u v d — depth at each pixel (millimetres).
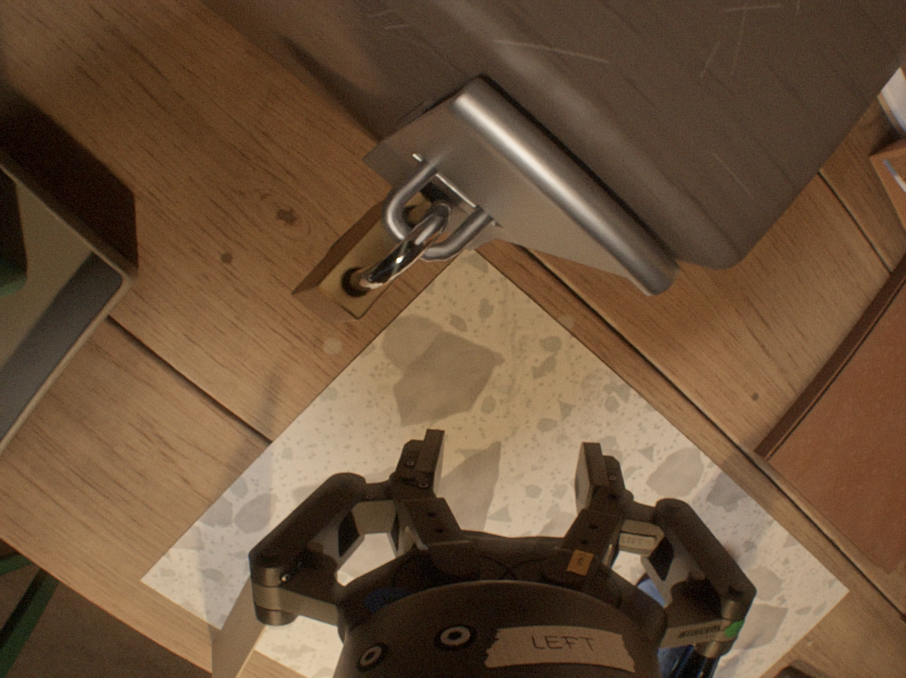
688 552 195
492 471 371
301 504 209
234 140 315
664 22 89
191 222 319
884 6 95
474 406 361
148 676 1171
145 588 350
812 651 459
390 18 111
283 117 318
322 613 177
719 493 402
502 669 116
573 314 362
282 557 182
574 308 362
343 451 354
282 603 181
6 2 278
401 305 345
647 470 388
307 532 195
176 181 314
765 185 96
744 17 91
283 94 315
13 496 326
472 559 177
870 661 479
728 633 173
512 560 191
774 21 92
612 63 89
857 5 94
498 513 376
